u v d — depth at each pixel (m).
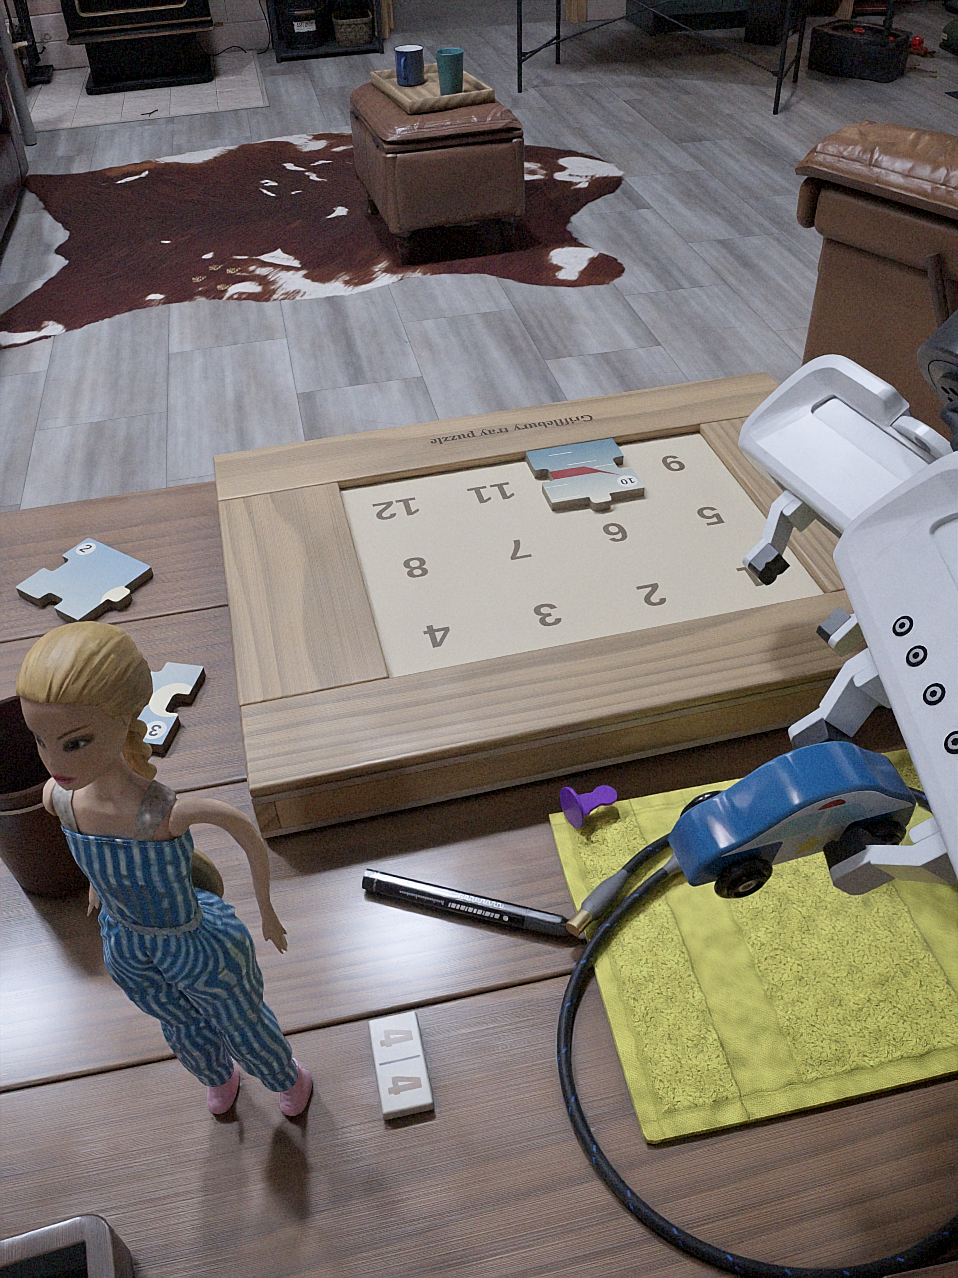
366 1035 0.509
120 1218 0.447
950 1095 0.477
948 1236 0.425
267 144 3.945
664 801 0.606
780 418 0.590
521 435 0.826
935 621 0.366
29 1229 0.444
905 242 1.979
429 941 0.547
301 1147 0.469
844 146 1.990
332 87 4.548
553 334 2.681
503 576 0.707
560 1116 0.477
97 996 0.528
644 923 0.547
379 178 2.900
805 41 4.983
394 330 2.725
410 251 3.007
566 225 3.236
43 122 4.308
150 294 2.942
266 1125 0.477
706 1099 0.476
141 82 4.612
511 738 0.590
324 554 0.719
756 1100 0.475
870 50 4.298
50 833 0.534
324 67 4.822
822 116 4.048
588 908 0.540
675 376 2.500
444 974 0.533
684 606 0.679
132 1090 0.490
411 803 0.606
